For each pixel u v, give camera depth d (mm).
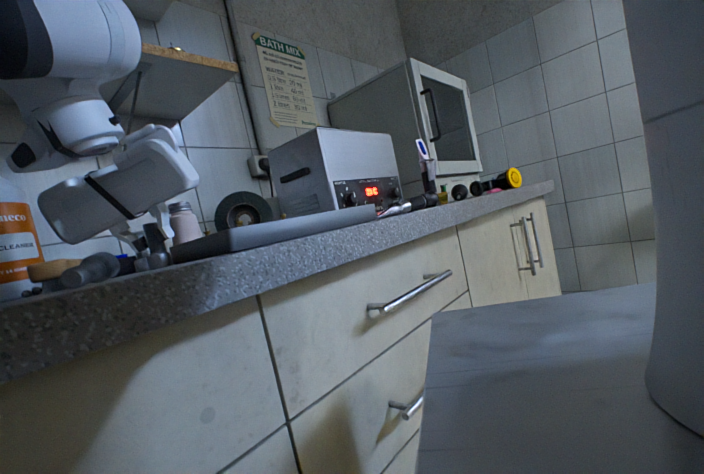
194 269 273
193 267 272
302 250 357
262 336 356
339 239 400
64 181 436
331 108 1312
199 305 272
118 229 474
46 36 312
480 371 250
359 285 477
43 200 444
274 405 356
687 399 159
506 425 187
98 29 358
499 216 932
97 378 251
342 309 447
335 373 424
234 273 298
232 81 1038
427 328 594
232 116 1022
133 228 795
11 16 287
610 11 1311
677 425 161
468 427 192
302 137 737
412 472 515
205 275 279
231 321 333
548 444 167
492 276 843
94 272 342
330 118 1324
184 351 298
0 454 212
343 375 434
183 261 500
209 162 951
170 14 920
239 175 1016
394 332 523
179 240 623
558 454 160
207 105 967
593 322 290
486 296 801
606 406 185
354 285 469
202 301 275
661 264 175
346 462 420
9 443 215
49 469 227
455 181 1265
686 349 160
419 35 1794
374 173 835
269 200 828
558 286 1335
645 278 1396
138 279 243
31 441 223
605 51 1342
